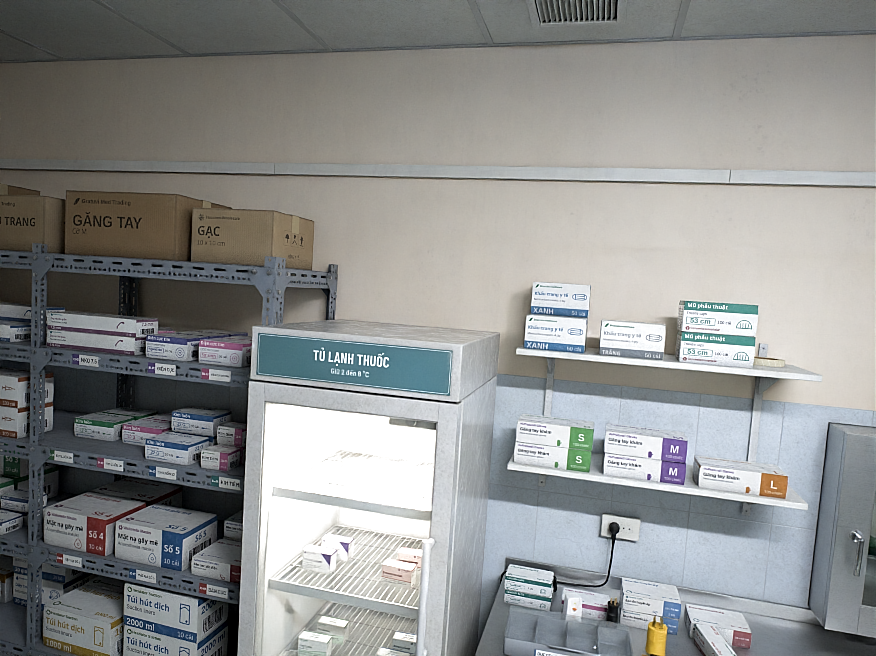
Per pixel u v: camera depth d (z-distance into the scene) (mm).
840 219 1886
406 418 1601
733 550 2016
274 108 2339
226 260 1991
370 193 2262
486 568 2231
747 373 1717
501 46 2109
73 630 2153
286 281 1921
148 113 2479
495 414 2190
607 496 2108
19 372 2248
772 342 1953
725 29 1876
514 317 2155
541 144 2098
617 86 2026
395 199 2239
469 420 1722
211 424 2106
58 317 2088
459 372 1559
